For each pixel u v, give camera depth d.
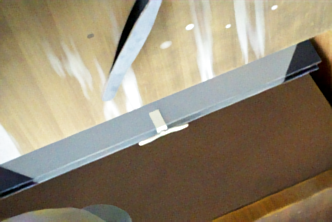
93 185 1.097
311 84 1.134
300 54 0.957
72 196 1.092
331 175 1.056
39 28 0.278
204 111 0.968
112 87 0.323
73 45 0.296
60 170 0.952
